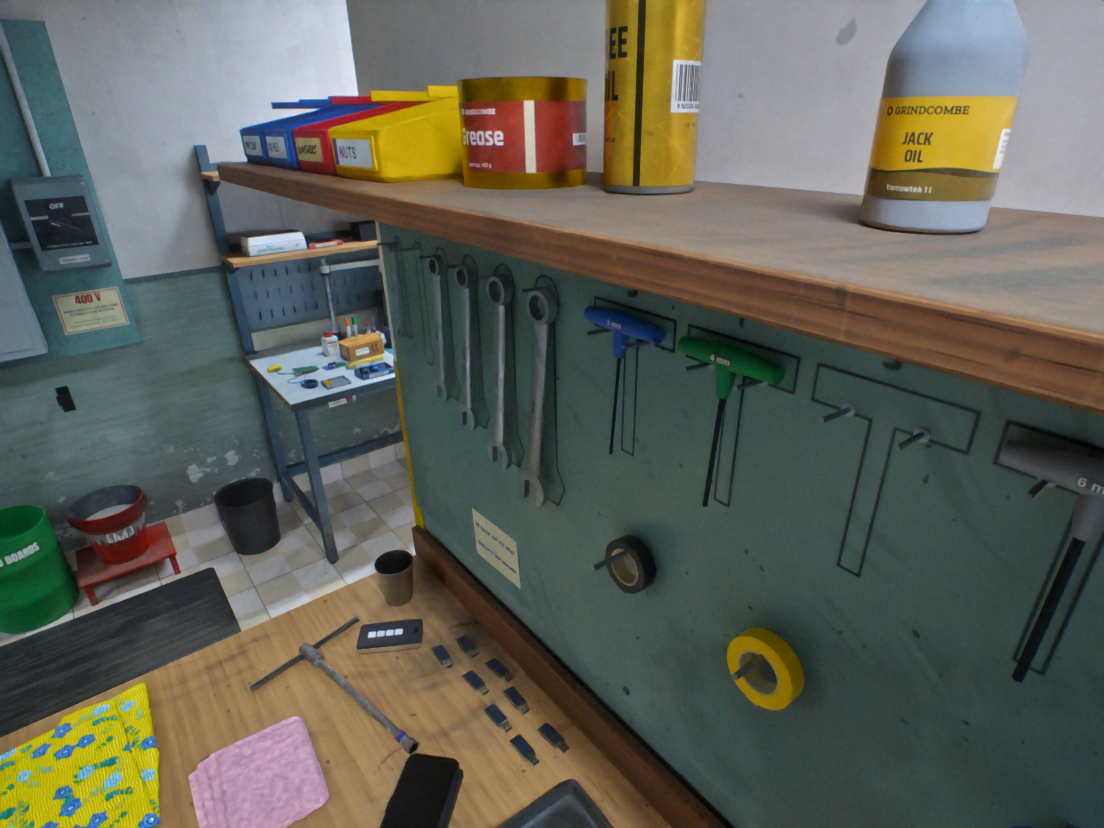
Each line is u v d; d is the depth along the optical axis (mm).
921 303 181
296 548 2764
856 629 495
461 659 1047
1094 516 327
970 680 431
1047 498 362
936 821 485
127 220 2357
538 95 437
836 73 407
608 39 396
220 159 2484
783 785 615
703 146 504
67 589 2396
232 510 2598
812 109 426
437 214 393
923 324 182
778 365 467
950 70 245
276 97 2535
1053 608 355
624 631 766
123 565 2491
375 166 522
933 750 470
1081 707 378
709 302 243
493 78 432
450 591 1194
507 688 993
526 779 854
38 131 2090
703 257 239
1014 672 379
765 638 536
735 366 488
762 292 223
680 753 745
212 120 2423
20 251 2164
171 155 2377
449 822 796
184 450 2763
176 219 2457
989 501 388
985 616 410
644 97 392
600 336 643
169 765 874
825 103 418
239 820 788
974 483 393
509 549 956
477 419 881
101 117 2208
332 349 2690
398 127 514
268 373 2522
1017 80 248
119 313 2411
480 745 902
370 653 1060
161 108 2309
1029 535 375
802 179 446
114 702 959
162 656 2197
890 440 429
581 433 719
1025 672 374
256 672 1025
